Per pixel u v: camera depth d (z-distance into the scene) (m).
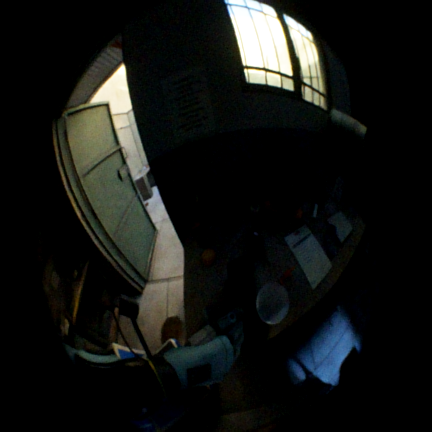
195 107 0.396
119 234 0.995
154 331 0.910
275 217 0.431
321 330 0.496
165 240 1.791
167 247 1.687
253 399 0.341
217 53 0.259
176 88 0.332
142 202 1.588
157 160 0.491
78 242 0.603
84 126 0.405
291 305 0.247
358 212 0.289
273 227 0.449
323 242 0.323
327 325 0.482
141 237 1.471
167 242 1.754
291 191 0.459
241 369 0.591
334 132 0.356
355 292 0.401
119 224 1.048
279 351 0.592
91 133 0.538
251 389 0.426
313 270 0.279
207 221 0.558
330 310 0.557
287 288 0.285
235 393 0.432
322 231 0.354
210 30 0.175
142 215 1.588
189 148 0.494
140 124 0.377
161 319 1.006
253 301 0.296
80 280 0.488
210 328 0.158
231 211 0.567
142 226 1.545
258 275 0.344
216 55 0.266
